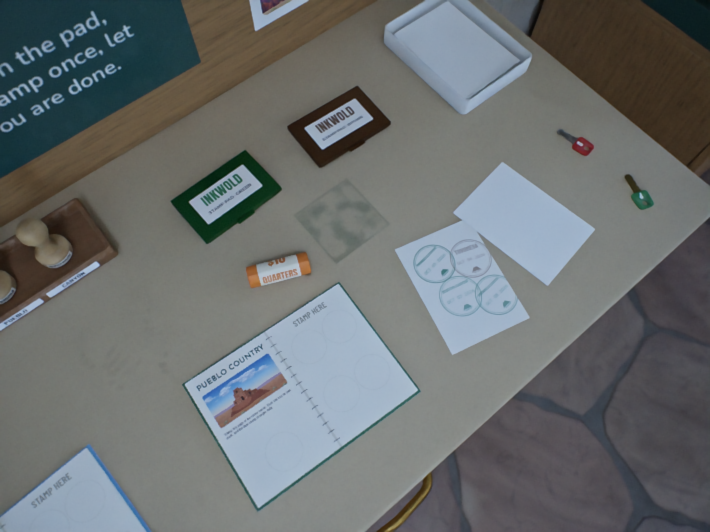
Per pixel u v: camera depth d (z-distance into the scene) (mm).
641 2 1065
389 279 666
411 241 686
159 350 629
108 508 562
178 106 729
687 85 1091
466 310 652
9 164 624
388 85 777
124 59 622
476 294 660
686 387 1528
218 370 617
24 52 542
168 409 604
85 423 597
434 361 629
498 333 643
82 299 650
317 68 787
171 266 668
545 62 797
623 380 1532
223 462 584
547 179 723
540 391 1517
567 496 1417
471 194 711
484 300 657
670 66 1096
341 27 816
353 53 798
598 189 718
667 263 1669
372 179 719
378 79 781
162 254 674
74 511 560
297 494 574
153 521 562
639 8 1075
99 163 711
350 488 577
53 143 642
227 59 724
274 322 643
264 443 588
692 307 1617
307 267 647
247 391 608
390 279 666
